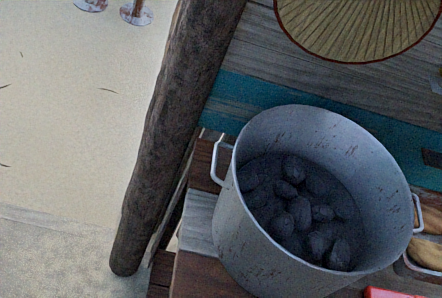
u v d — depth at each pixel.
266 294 0.856
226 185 0.782
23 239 1.430
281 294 0.837
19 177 1.541
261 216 0.878
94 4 2.097
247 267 0.824
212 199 0.978
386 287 0.975
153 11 2.191
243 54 0.867
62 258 1.432
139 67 1.970
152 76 1.964
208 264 0.893
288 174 0.923
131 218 1.201
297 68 0.880
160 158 0.998
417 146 1.008
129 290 1.436
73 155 1.648
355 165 0.956
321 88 0.911
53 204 1.521
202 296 0.854
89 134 1.713
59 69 1.844
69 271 1.416
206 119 1.005
